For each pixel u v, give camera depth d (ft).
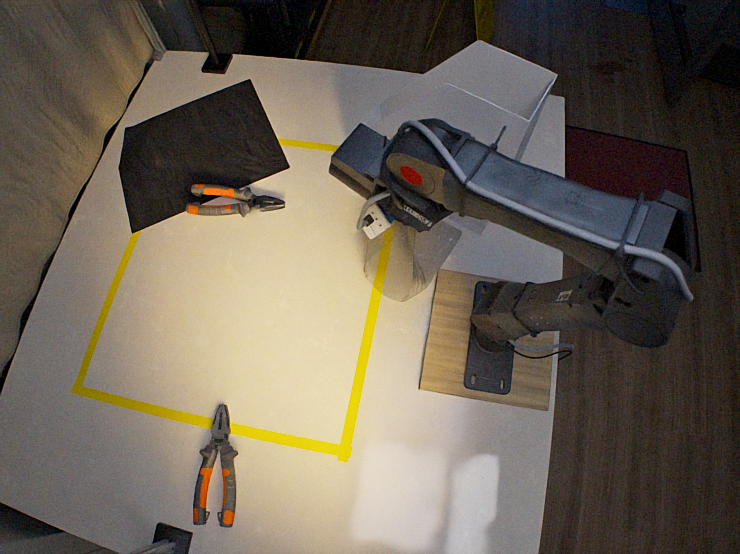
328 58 6.655
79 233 2.762
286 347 2.466
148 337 2.496
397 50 6.694
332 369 2.417
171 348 2.471
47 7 2.200
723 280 5.205
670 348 4.907
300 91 3.153
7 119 2.164
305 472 2.221
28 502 2.140
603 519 4.256
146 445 2.271
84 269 2.664
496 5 7.103
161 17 4.682
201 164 2.929
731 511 4.191
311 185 2.850
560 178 1.217
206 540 2.094
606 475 4.422
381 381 2.389
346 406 2.343
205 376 2.410
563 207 1.170
